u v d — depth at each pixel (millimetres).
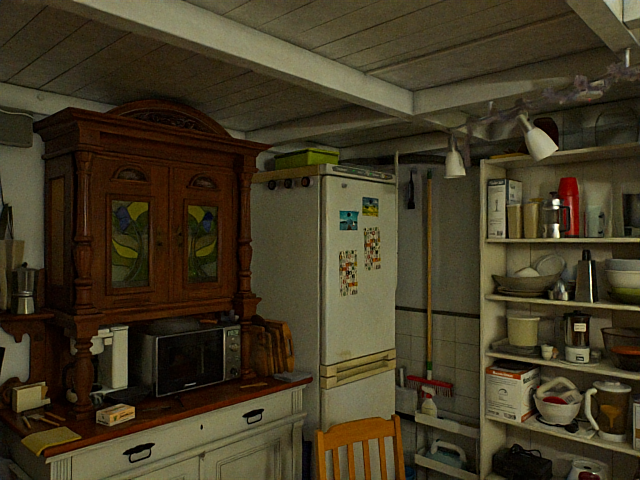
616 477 2366
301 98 2267
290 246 2713
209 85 2089
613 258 2380
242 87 2109
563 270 2532
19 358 2112
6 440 1960
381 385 2856
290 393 2483
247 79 2005
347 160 3185
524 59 1786
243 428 2271
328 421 2532
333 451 1974
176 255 2313
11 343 2091
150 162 2220
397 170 3061
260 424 2340
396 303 3255
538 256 2617
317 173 2579
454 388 2962
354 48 1684
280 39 1611
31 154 2148
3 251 2047
